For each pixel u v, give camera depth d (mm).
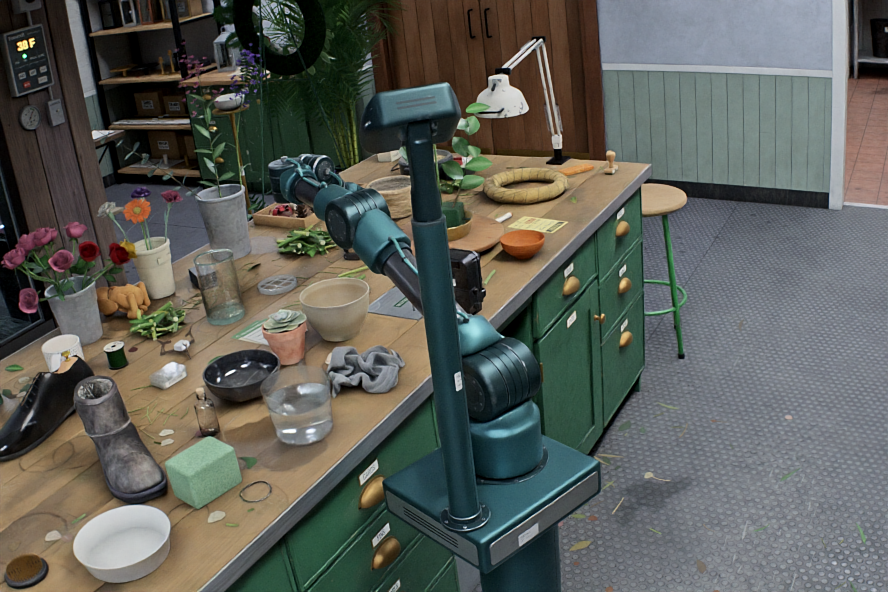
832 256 4338
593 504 2812
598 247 2750
